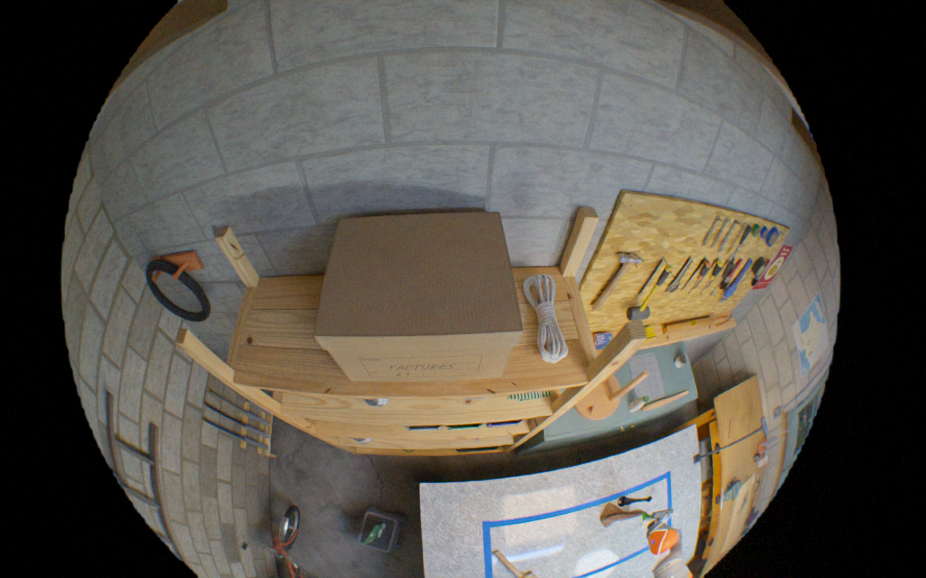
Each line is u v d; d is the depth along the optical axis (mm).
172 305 1006
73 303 279
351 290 624
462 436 1316
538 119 605
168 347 1061
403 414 1040
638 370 1568
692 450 1224
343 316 588
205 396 1322
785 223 777
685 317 1372
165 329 1054
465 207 804
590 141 642
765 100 352
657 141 616
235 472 1377
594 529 1055
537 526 1115
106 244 581
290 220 796
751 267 1036
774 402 1005
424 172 713
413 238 708
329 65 475
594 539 1014
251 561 974
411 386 767
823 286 547
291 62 447
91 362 384
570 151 668
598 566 884
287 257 913
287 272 971
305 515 1636
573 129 620
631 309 1123
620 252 930
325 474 1882
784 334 1053
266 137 582
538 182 744
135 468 445
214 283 994
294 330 853
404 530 1652
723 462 1033
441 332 570
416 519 1714
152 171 539
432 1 385
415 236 711
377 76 513
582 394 844
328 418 1014
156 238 753
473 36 452
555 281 962
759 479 731
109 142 335
